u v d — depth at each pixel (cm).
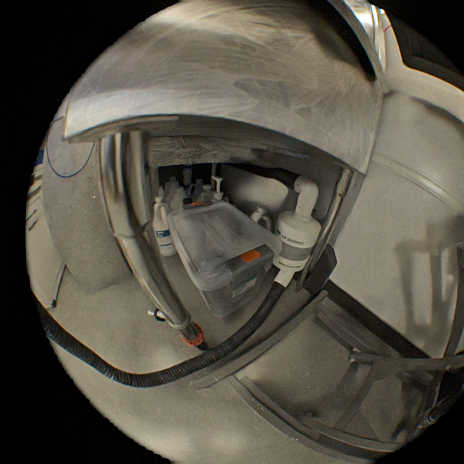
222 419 13.1
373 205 38.7
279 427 10.9
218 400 18.5
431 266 25.5
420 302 28.2
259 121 8.7
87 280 20.7
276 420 12.8
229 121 8.0
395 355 31.4
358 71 9.9
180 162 34.2
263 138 18.5
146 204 8.2
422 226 27.2
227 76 5.0
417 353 24.3
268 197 75.1
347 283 51.8
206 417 12.1
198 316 40.8
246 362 26.3
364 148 24.9
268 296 48.7
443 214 20.7
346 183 33.5
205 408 14.8
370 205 39.5
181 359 25.9
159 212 49.8
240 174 89.8
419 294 28.8
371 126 22.3
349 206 45.0
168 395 13.6
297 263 45.7
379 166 33.3
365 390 16.3
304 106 10.1
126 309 29.4
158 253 11.4
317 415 16.4
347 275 51.3
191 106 5.2
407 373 17.6
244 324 39.4
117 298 30.2
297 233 39.7
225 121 8.1
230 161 45.9
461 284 9.5
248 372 28.8
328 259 50.0
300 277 54.7
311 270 50.9
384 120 26.2
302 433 9.1
